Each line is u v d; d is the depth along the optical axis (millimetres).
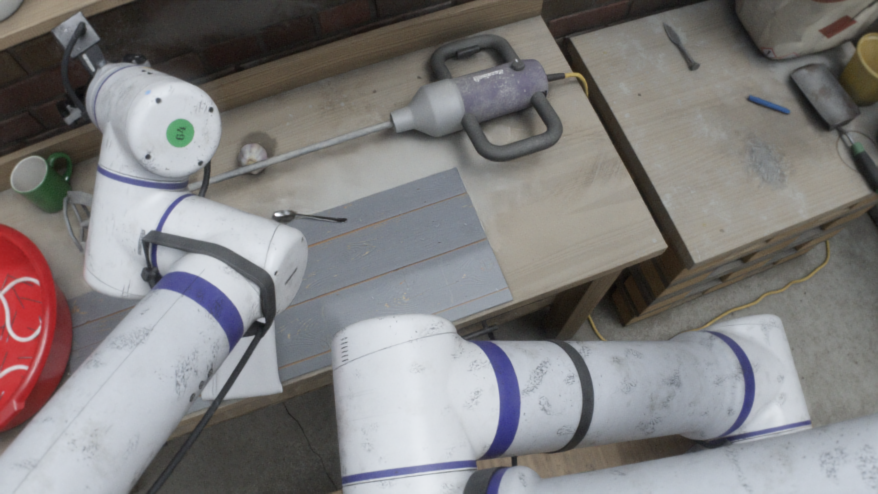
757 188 1291
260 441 1714
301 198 1151
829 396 1727
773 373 860
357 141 1196
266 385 996
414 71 1255
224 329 570
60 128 1143
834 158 1317
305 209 1143
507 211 1136
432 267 1094
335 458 1695
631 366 735
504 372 636
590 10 1414
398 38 1220
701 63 1415
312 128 1208
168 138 602
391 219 1129
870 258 1884
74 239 1022
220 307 570
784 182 1296
